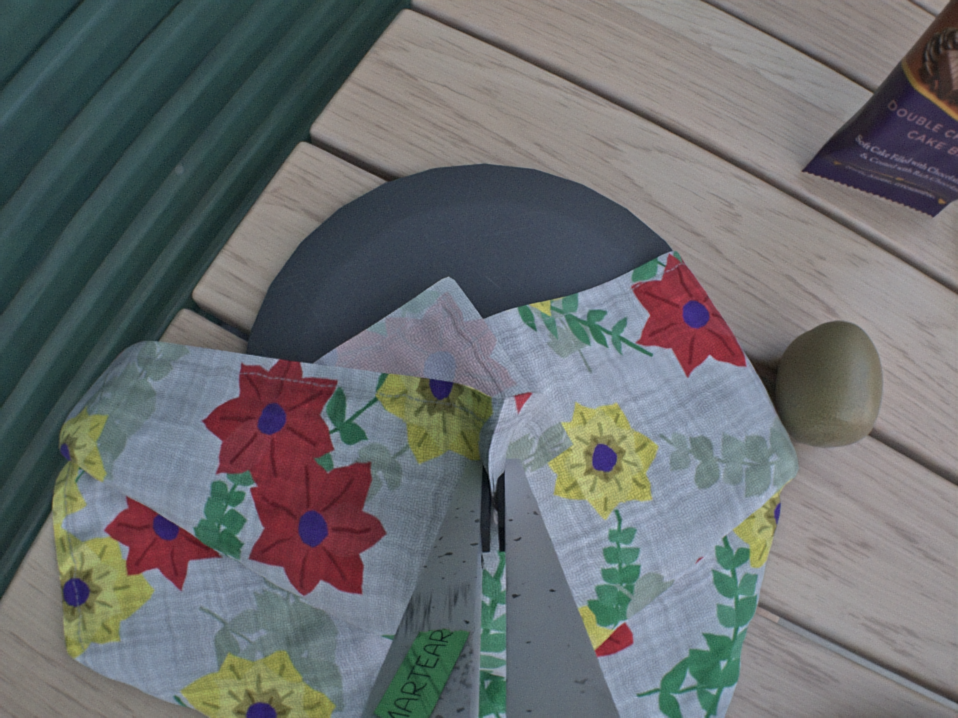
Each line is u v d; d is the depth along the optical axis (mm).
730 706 259
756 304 308
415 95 326
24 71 427
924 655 269
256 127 748
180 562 257
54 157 497
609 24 348
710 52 348
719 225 318
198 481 247
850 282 316
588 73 337
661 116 335
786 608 271
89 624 242
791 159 333
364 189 310
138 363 276
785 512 282
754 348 302
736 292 309
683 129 335
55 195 510
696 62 346
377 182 311
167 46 543
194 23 557
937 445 296
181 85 603
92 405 277
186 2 544
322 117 319
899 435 297
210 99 638
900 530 284
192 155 674
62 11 420
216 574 257
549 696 120
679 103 337
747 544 270
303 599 254
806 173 331
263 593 256
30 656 243
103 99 515
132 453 254
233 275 294
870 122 281
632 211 317
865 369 252
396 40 335
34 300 549
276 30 676
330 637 252
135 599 249
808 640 269
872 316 312
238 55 642
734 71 346
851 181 327
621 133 329
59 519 258
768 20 360
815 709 260
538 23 344
